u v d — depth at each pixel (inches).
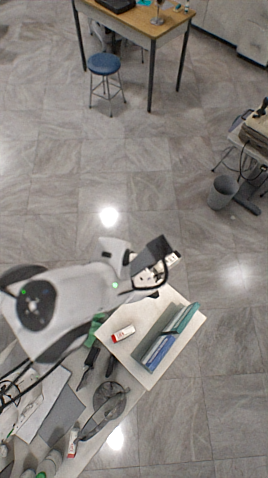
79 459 35.81
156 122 107.19
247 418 63.37
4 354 41.28
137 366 31.35
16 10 142.17
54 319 12.21
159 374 31.03
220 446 60.85
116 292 16.03
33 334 12.73
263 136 58.35
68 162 96.86
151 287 16.62
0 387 30.45
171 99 113.63
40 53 125.77
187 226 86.26
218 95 115.58
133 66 123.16
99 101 111.90
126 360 31.61
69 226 85.17
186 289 76.98
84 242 82.81
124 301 17.67
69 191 91.20
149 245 16.46
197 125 107.03
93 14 94.49
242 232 85.79
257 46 117.11
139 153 99.66
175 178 94.85
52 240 82.84
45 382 39.26
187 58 127.01
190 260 81.02
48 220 85.95
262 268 80.46
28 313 12.62
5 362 40.30
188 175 95.60
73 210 87.87
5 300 15.69
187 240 84.01
